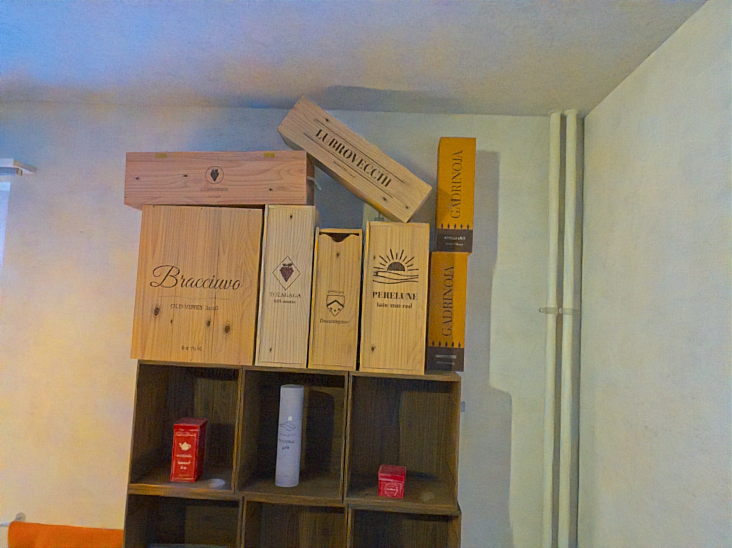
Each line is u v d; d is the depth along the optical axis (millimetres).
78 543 1343
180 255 1249
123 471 1419
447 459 1331
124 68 1263
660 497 963
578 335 1392
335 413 1384
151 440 1322
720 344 812
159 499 1387
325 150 1257
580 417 1365
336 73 1234
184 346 1232
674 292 948
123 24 1056
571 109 1380
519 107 1385
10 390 1451
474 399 1391
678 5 902
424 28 1017
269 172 1252
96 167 1489
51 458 1431
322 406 1386
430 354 1301
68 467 1427
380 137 1458
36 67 1281
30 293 1470
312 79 1274
